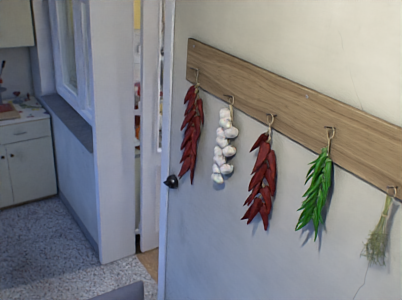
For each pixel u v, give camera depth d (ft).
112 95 9.546
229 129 5.295
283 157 4.826
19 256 11.542
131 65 9.493
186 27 5.887
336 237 4.417
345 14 3.786
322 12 3.983
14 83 13.466
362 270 4.225
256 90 4.866
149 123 10.286
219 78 5.395
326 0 3.919
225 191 5.933
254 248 5.648
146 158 10.670
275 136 4.863
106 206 10.721
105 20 8.763
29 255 11.600
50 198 13.952
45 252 11.739
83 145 10.452
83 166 11.147
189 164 6.230
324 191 4.223
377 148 3.723
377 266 4.066
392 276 3.949
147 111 10.115
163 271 8.176
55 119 12.451
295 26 4.286
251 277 5.845
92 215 11.392
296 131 4.482
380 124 3.650
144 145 10.474
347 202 4.204
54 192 13.781
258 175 4.871
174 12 6.049
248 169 5.402
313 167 4.264
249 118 5.177
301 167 4.625
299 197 4.747
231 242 6.076
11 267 11.172
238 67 5.044
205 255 6.776
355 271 4.302
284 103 4.542
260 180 4.955
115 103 9.668
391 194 3.703
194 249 7.039
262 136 4.760
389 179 3.689
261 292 5.724
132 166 10.643
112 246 11.370
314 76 4.218
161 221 7.778
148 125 10.294
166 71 6.506
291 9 4.283
